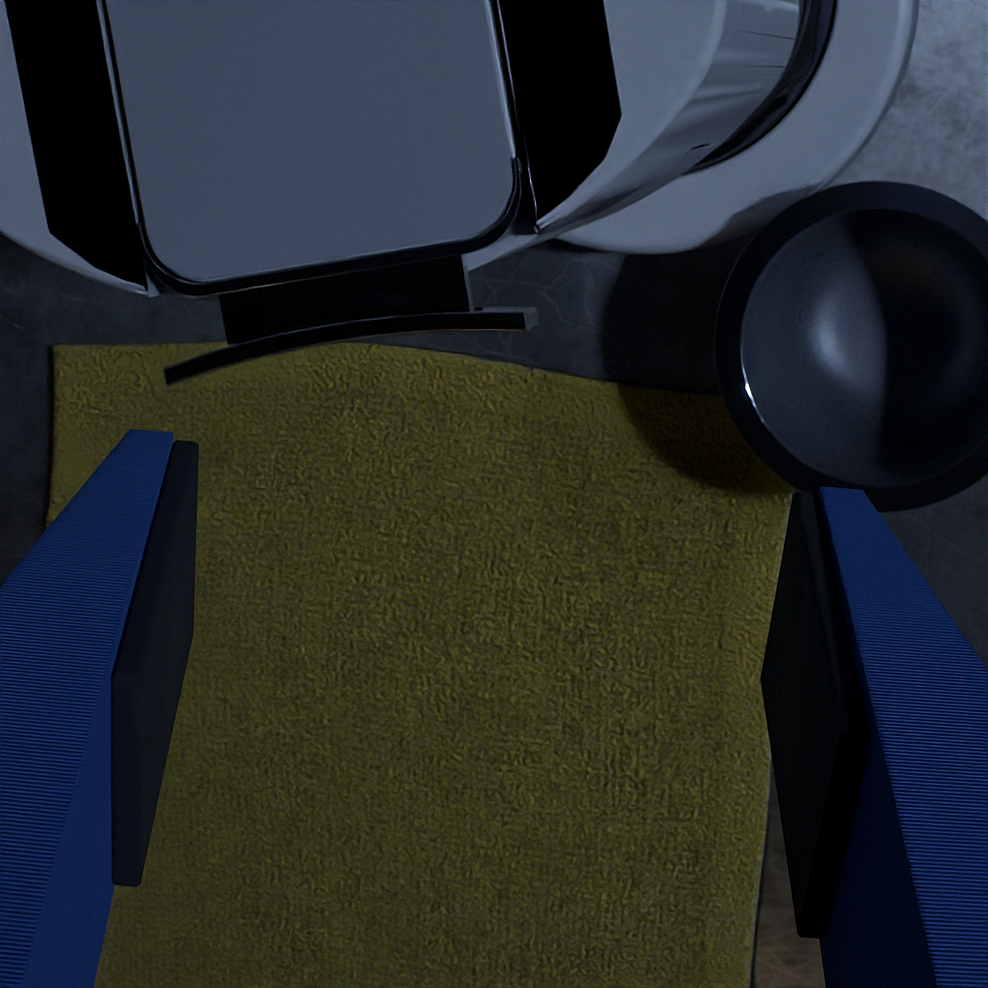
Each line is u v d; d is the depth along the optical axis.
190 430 0.695
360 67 0.321
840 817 0.153
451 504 0.681
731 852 0.677
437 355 0.672
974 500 0.649
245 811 0.714
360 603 0.693
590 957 0.696
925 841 0.137
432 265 0.323
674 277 0.658
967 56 0.628
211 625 0.705
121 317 0.699
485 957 0.703
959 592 0.654
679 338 0.660
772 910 0.684
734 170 0.612
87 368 0.698
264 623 0.701
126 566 0.158
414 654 0.692
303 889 0.714
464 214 0.321
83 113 0.332
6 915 0.124
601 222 0.622
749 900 0.678
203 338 0.694
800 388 0.641
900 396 0.645
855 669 0.157
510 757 0.689
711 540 0.664
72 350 0.698
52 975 0.130
